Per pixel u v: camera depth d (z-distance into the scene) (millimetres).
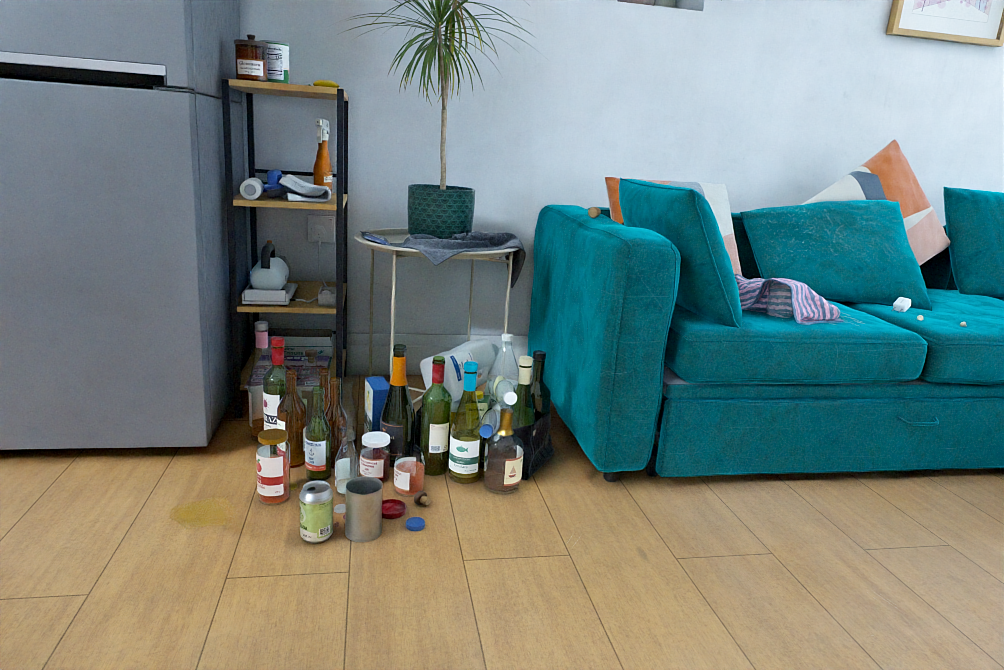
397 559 1352
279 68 1816
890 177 2269
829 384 1723
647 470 1778
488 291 2395
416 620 1185
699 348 1596
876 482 1833
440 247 1870
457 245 1908
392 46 2121
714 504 1655
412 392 2242
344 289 2159
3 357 1535
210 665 1055
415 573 1313
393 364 1685
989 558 1506
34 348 1542
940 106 2519
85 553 1302
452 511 1541
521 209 2337
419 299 2358
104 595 1192
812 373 1668
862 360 1682
